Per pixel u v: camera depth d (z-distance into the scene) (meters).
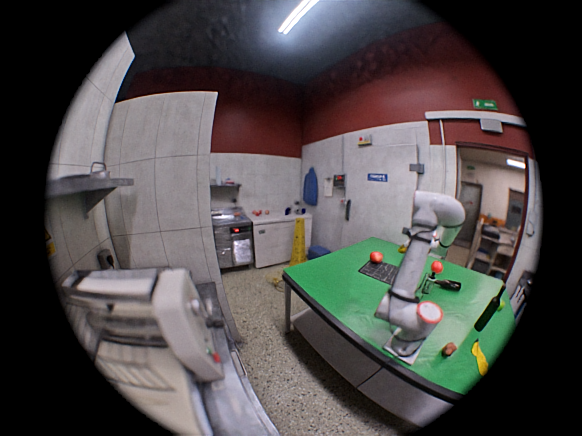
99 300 0.096
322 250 2.592
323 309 0.651
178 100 0.484
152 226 0.565
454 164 0.825
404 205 1.360
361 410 0.313
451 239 0.396
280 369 0.776
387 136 1.461
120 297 0.142
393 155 1.388
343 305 0.665
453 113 0.638
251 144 2.563
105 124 0.232
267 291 1.840
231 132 2.314
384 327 0.474
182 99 0.494
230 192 2.561
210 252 0.772
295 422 0.289
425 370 0.180
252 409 0.152
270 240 2.354
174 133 0.535
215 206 2.466
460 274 0.651
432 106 0.838
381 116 1.458
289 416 0.342
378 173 1.611
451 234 0.375
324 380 0.658
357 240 2.002
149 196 0.533
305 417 0.331
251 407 0.159
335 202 2.442
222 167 2.387
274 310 1.504
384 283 0.805
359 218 1.949
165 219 0.604
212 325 0.324
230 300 1.580
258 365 0.795
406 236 1.355
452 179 0.876
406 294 0.369
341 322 0.556
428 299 0.556
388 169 1.481
